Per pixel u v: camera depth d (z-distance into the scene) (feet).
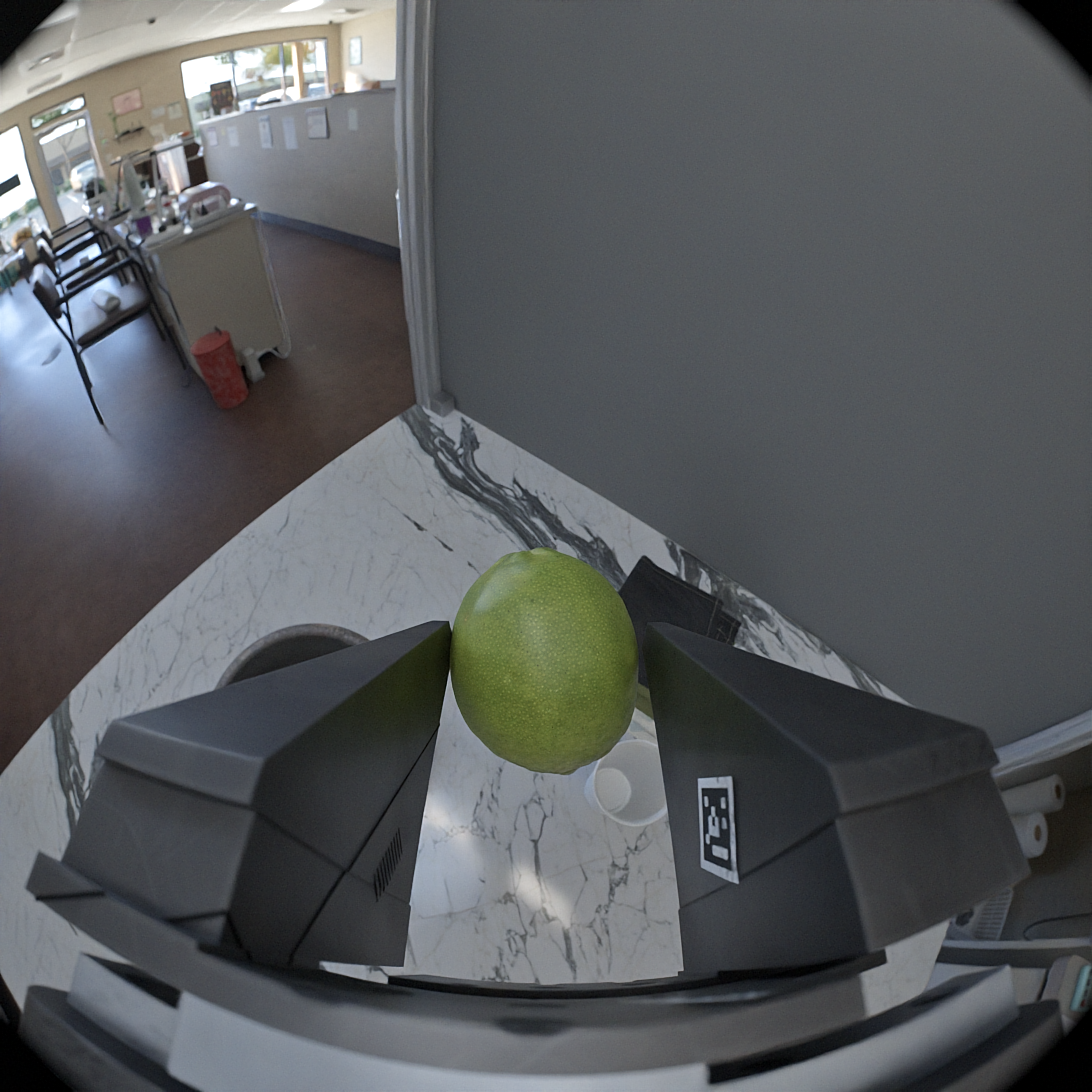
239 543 1.682
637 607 1.648
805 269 0.914
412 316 1.825
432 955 0.968
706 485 1.601
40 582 3.595
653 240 1.114
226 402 5.427
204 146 10.221
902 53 0.399
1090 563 0.721
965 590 1.104
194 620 1.463
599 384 1.606
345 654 0.270
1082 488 0.667
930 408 0.907
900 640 1.403
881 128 0.559
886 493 1.143
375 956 0.177
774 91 0.640
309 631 1.240
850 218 0.755
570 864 1.173
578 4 0.672
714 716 0.228
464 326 1.817
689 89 0.743
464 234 1.474
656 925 1.068
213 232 4.207
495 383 1.946
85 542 4.020
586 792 1.259
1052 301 0.521
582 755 0.366
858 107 0.556
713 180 0.894
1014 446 0.779
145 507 4.427
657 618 1.630
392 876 0.220
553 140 1.038
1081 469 0.650
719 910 0.182
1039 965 1.022
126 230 4.429
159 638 1.394
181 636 1.417
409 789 0.271
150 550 4.111
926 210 0.621
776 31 0.521
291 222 10.151
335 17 13.316
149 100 11.009
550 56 0.831
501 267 1.493
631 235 1.141
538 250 1.357
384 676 0.241
